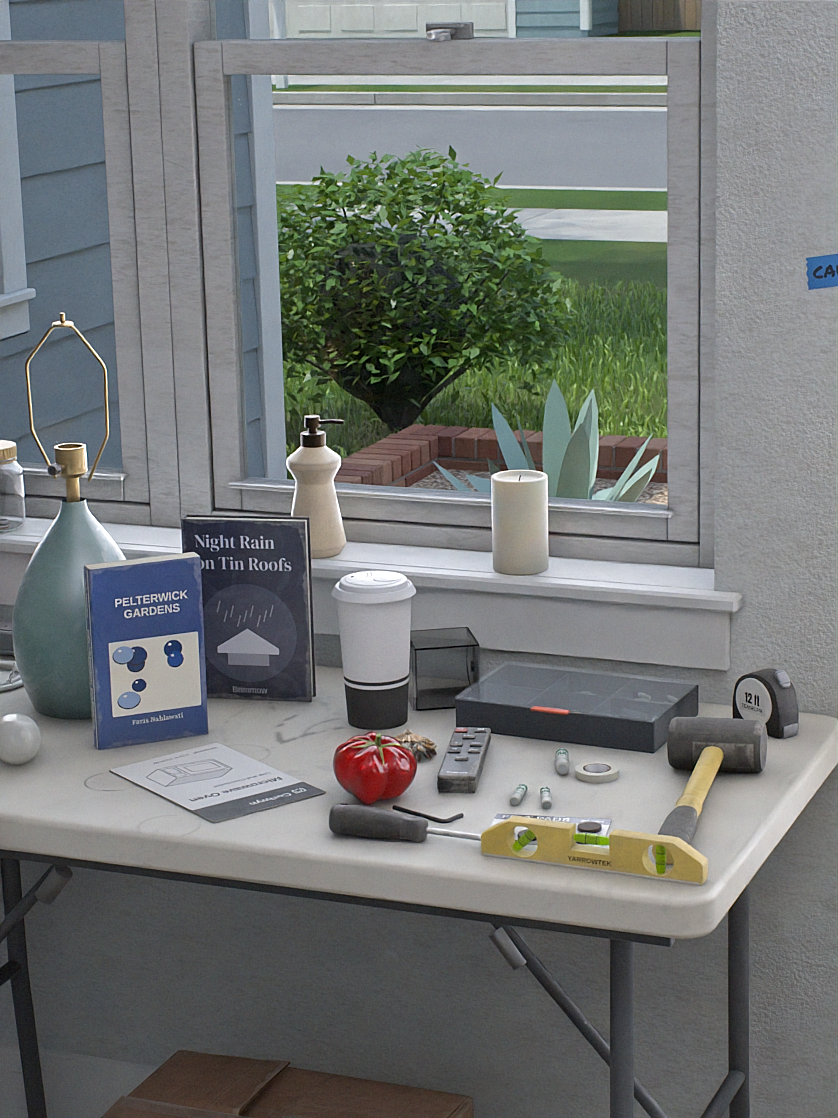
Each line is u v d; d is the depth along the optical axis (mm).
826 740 2826
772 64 2791
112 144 3240
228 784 2725
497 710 2866
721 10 2799
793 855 3005
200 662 2876
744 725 2706
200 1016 3385
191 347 3259
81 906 3417
